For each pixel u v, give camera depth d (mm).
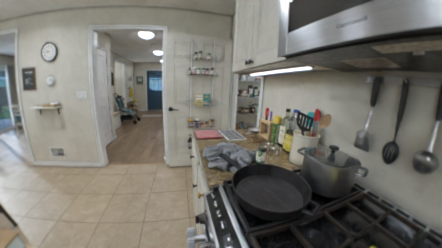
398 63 318
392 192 413
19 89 1490
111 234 1074
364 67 468
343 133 646
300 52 430
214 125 2344
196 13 1991
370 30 216
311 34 361
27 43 1401
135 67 6703
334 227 369
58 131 1821
